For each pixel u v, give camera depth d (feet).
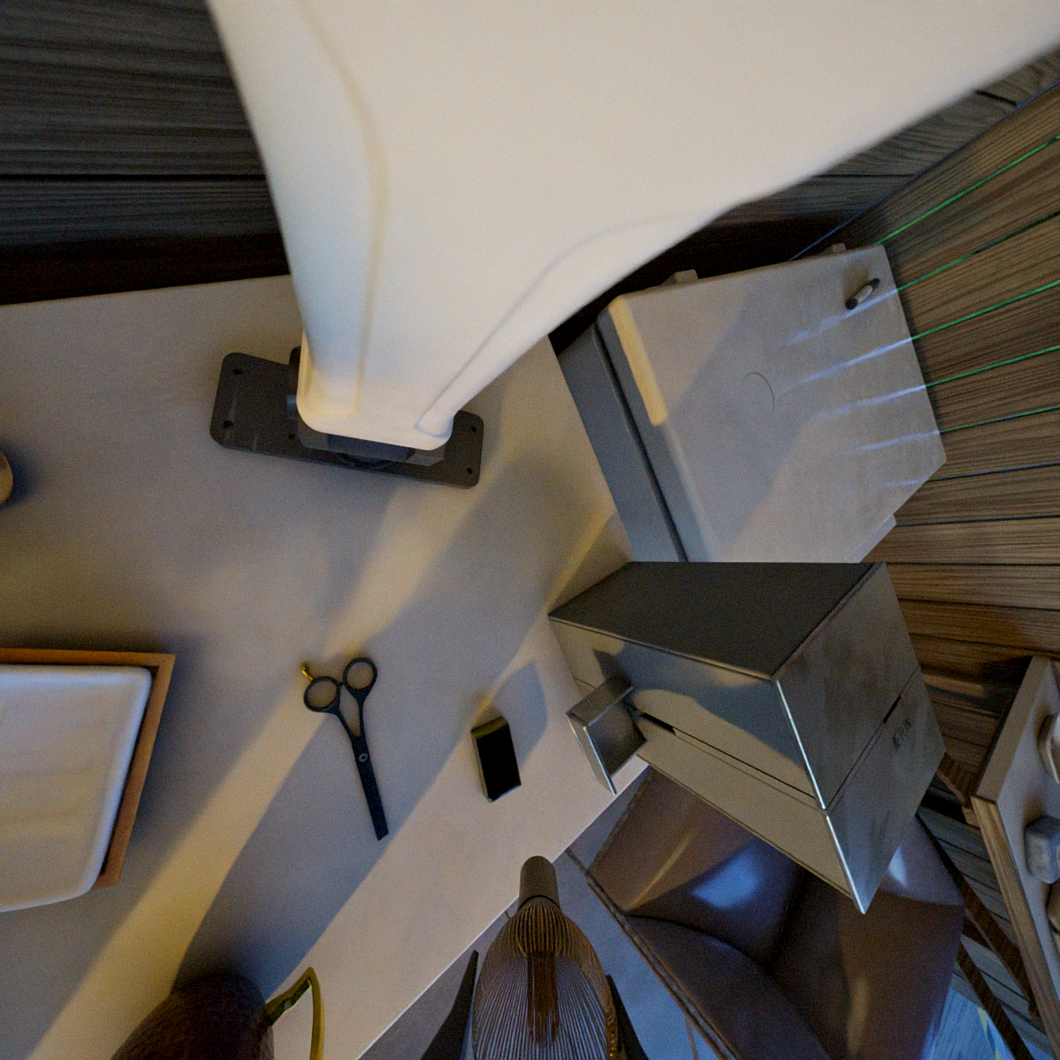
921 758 0.740
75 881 0.625
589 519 1.327
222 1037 0.653
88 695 0.704
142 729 0.700
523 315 0.203
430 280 0.170
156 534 0.822
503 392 1.221
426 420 0.447
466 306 0.188
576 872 4.315
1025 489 2.873
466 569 1.118
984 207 2.530
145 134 0.715
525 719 1.159
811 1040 2.630
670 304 1.678
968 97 1.908
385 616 1.010
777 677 0.574
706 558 1.721
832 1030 2.938
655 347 1.613
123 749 0.654
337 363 0.296
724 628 0.749
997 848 2.468
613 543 1.364
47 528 0.751
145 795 0.780
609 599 1.125
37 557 0.742
